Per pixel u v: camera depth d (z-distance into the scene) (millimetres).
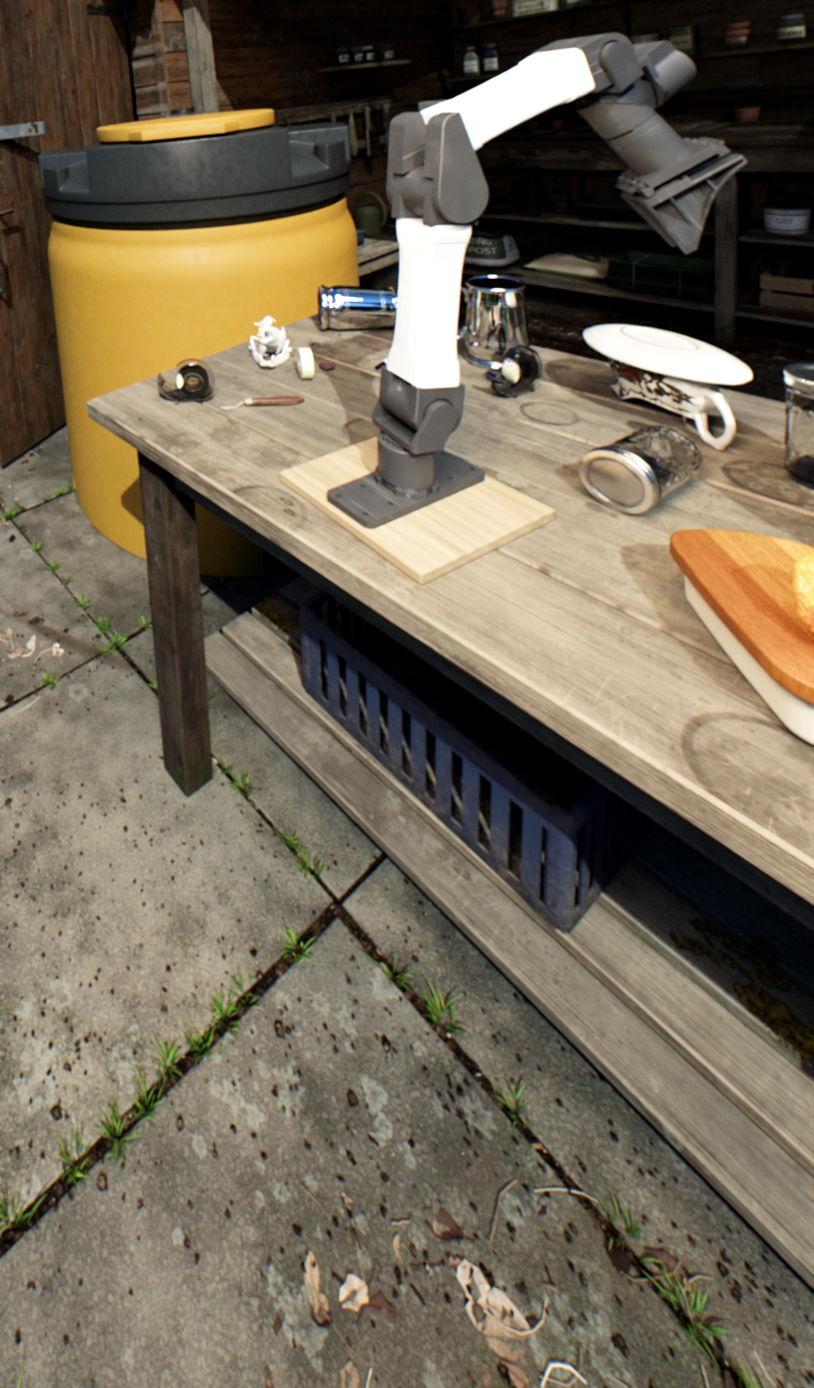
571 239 3275
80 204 1671
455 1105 650
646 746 404
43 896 919
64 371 1907
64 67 2522
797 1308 492
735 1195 456
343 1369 502
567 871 628
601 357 2397
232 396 1035
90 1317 547
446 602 556
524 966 618
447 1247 558
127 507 1681
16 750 1169
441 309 667
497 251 3246
